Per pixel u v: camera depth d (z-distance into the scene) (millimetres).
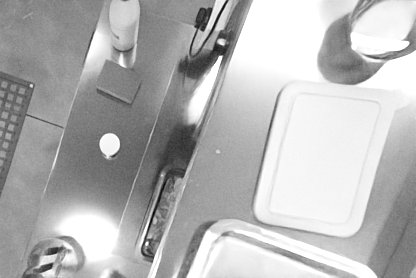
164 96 934
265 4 455
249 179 463
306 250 429
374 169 447
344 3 450
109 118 949
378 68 451
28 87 1798
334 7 451
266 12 455
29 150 1816
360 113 445
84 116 952
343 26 451
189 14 1749
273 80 457
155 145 939
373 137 445
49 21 1785
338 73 453
